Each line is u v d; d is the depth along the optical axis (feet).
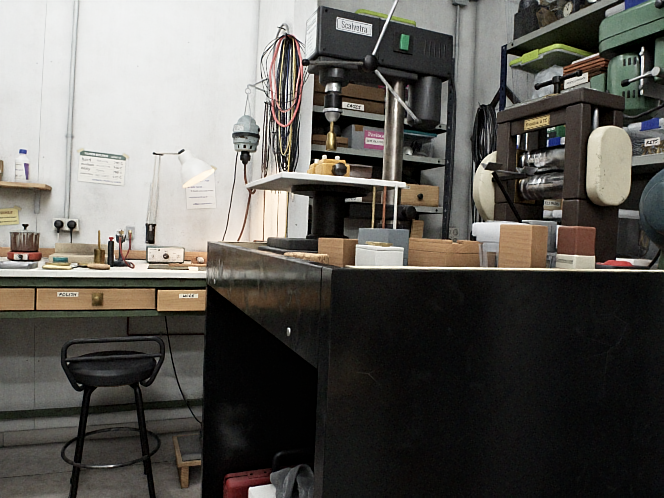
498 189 3.166
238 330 3.213
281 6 7.310
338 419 1.235
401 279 1.285
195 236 8.447
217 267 2.782
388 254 1.845
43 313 5.702
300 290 1.430
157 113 8.130
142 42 7.990
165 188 8.230
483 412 1.405
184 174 6.808
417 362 1.314
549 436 1.507
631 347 1.631
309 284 1.361
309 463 3.380
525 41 7.267
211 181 8.497
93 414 7.944
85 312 5.874
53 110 7.549
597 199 2.552
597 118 2.666
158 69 8.104
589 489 1.588
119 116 7.913
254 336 3.255
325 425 1.225
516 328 1.436
